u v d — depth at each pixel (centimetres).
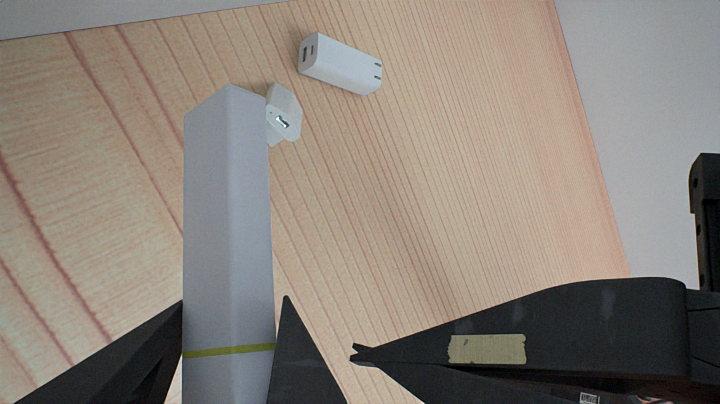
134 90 38.5
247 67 45.3
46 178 34.1
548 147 80.1
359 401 49.8
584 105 89.6
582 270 83.4
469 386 10.7
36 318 32.9
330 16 52.5
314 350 12.3
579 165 86.6
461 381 10.9
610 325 9.6
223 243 14.1
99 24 36.8
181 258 39.6
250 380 13.1
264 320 14.0
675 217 85.9
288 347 12.5
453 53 65.9
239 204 14.4
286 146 47.2
